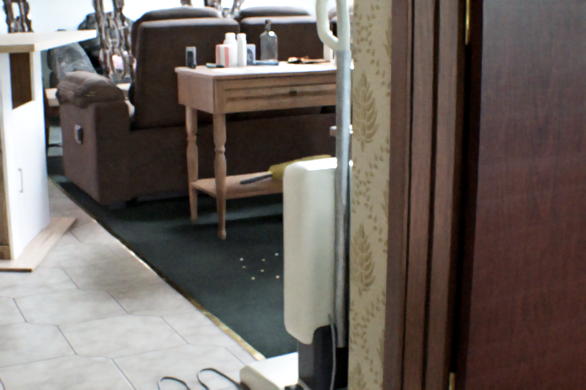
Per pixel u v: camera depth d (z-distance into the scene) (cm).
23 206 353.5
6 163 330.9
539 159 174.8
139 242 371.0
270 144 458.4
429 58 161.4
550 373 191.2
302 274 206.5
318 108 474.1
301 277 206.9
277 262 343.0
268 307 293.7
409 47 159.3
